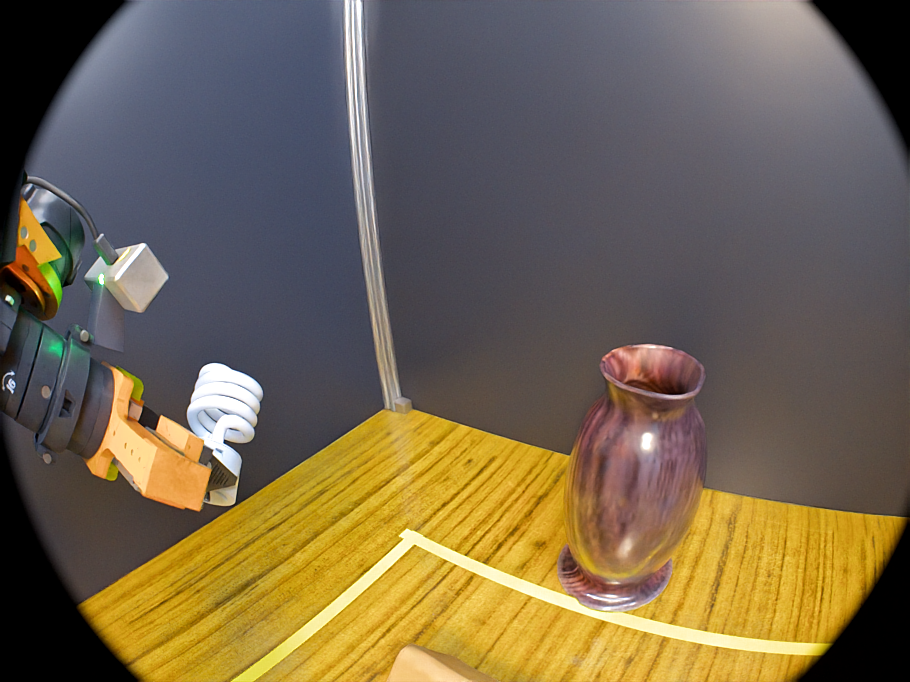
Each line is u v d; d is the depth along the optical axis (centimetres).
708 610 26.9
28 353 11.5
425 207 50.3
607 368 27.9
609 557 27.2
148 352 33.9
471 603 32.4
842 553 25.9
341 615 31.0
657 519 24.9
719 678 20.0
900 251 21.8
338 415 57.2
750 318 33.8
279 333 47.7
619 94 33.5
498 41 37.5
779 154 27.1
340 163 50.6
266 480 47.9
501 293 48.7
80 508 26.2
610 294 41.4
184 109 31.6
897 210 20.8
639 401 24.6
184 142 32.9
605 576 28.9
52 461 13.3
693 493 25.3
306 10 39.3
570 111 36.8
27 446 21.3
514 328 49.3
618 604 29.8
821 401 31.0
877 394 26.6
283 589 33.2
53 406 12.8
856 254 25.2
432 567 36.6
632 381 30.2
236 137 37.8
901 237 21.3
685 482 24.6
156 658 21.4
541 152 40.1
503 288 48.3
